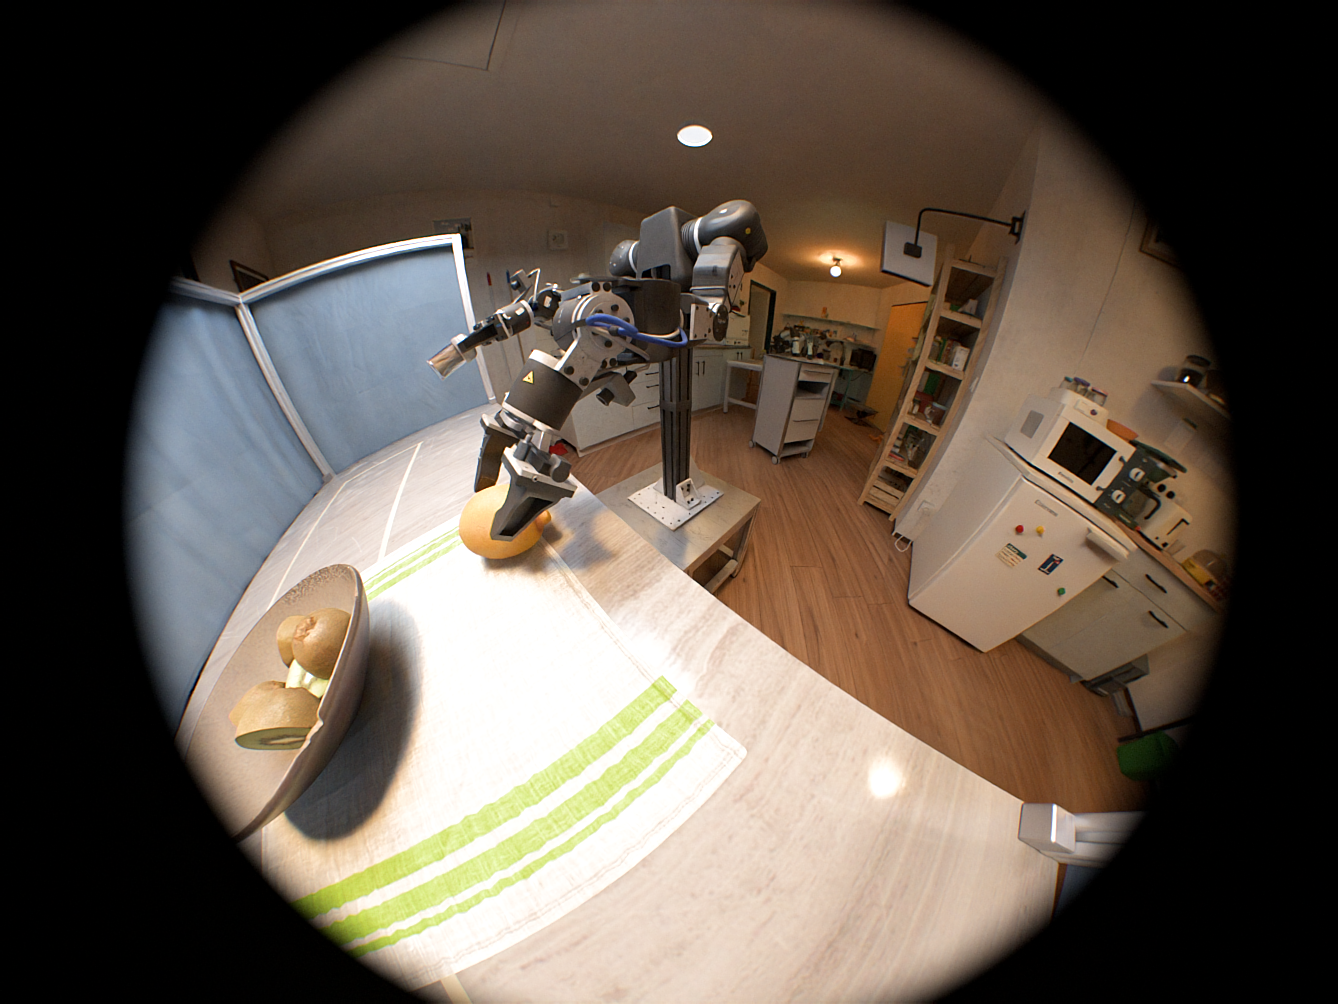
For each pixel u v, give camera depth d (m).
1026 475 0.347
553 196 0.925
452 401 0.699
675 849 0.057
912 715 0.512
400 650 0.116
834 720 0.107
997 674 0.487
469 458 0.398
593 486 1.671
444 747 0.076
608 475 1.785
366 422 0.462
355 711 0.053
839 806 0.065
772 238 1.832
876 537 1.269
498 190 0.668
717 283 0.277
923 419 1.032
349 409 0.395
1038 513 0.331
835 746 0.094
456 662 0.124
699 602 0.184
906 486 1.345
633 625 0.168
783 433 1.731
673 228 0.279
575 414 1.742
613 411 1.984
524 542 0.192
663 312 0.200
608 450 2.125
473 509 0.167
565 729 0.106
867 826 0.050
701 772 0.091
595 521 0.257
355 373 0.366
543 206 0.943
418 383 0.565
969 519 0.632
